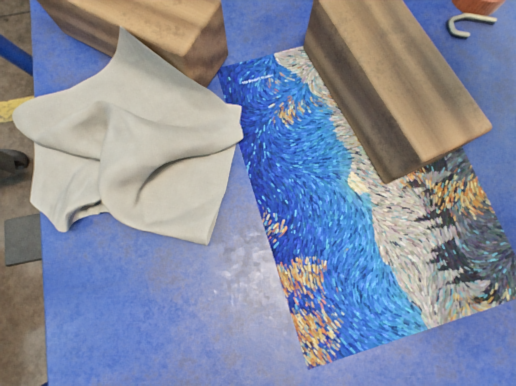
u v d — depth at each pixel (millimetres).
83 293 334
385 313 332
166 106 383
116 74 393
